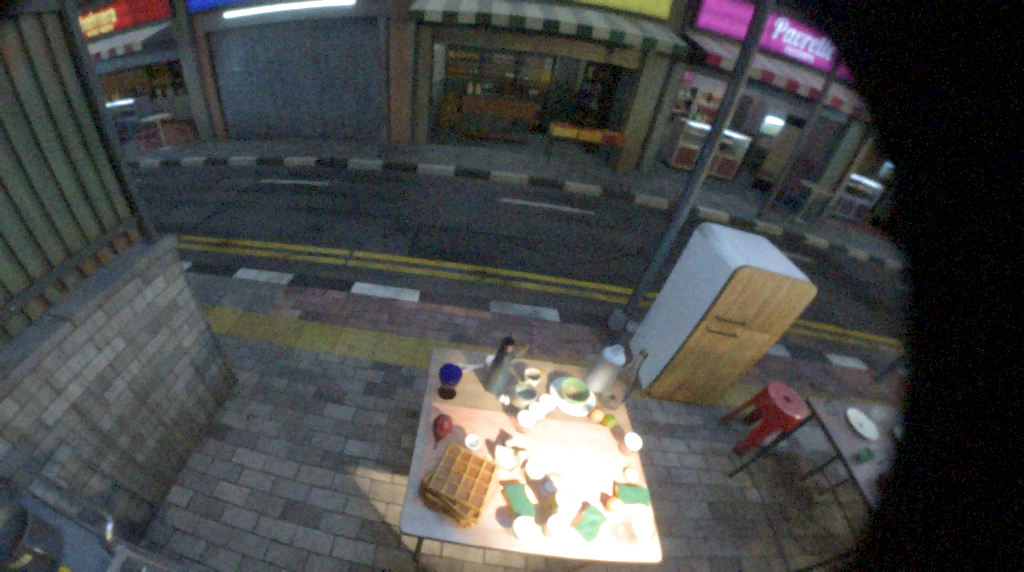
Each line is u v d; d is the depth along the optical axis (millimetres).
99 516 1133
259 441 1841
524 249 3544
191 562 1330
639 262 3460
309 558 1400
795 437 1782
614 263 3412
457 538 863
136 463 1349
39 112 809
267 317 2640
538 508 920
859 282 3551
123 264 1246
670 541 1409
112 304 1171
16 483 706
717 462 1712
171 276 1470
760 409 1596
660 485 1638
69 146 948
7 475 776
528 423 1069
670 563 1329
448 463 946
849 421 1059
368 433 1913
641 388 2161
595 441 1083
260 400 2053
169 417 1552
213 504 1551
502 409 1188
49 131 862
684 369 1867
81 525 715
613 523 873
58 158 919
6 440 782
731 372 1774
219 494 1593
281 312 2691
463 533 873
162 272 1416
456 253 3430
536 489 964
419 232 3757
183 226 3888
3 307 815
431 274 3134
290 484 1665
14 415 811
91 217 1119
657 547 808
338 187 4804
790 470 1611
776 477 1589
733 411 1834
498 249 3521
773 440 1667
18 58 688
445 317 2687
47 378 923
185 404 1667
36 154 852
